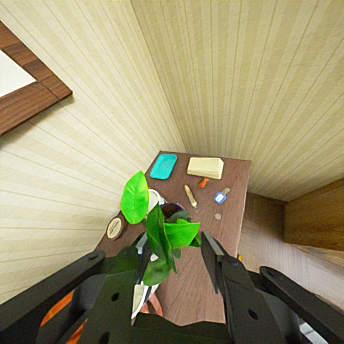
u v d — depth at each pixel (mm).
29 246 212
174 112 515
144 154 427
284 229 691
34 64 164
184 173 357
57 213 238
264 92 304
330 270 545
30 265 218
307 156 403
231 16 225
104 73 258
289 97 289
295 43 218
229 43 257
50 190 221
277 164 499
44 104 180
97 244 335
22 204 194
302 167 453
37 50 174
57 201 234
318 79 243
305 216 546
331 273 539
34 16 166
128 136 349
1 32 139
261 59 255
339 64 215
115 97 291
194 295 185
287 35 214
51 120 202
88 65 231
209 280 188
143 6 269
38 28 171
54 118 205
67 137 226
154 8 264
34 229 213
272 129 378
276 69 258
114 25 256
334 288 513
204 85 358
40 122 192
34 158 195
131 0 270
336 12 177
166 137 531
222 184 282
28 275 219
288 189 616
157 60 358
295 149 401
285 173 524
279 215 745
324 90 252
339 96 249
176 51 315
